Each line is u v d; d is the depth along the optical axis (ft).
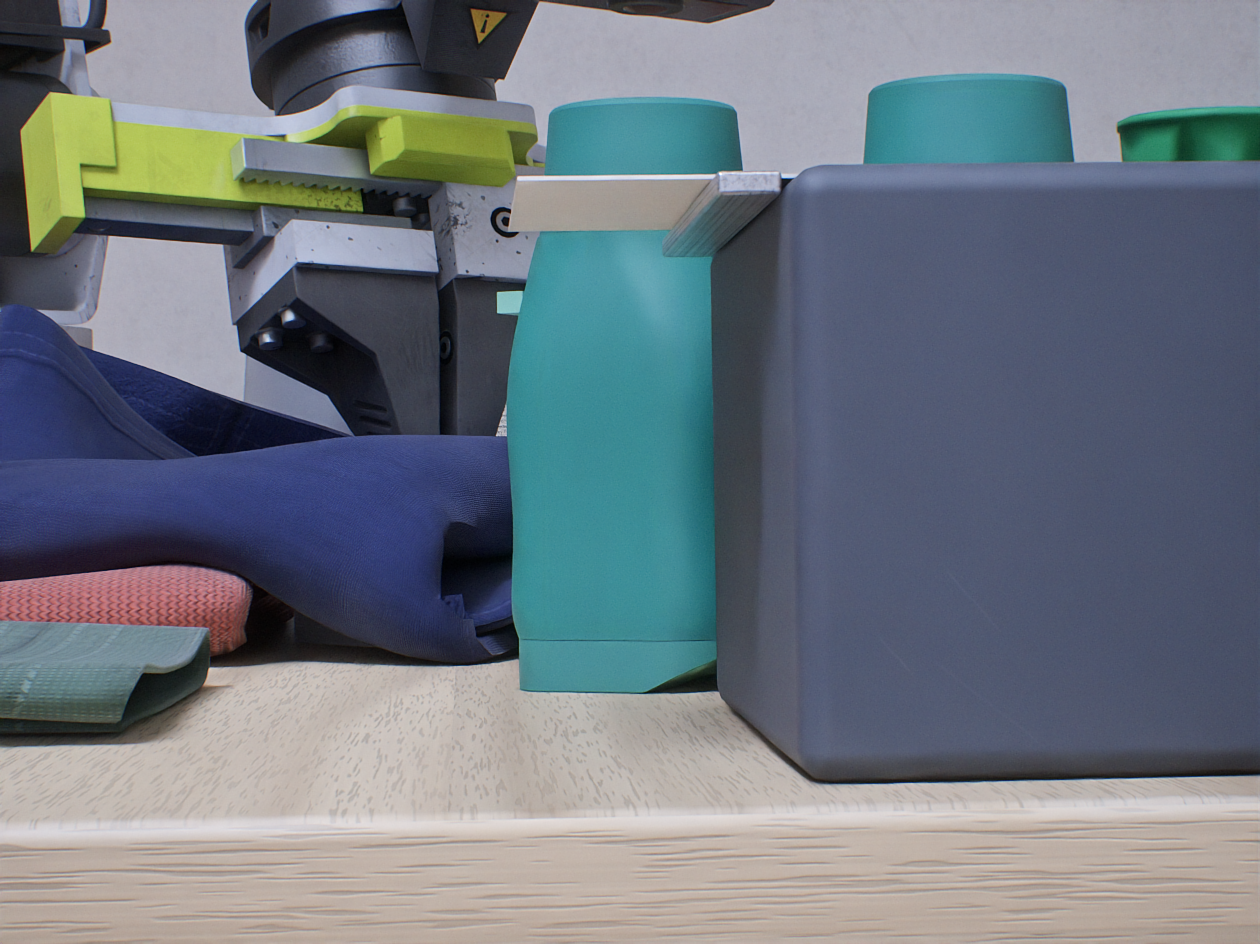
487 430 2.341
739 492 1.381
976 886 1.079
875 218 1.145
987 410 1.147
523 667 1.685
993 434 1.147
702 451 1.645
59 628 1.700
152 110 2.292
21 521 2.053
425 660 1.987
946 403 1.146
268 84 2.448
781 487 1.197
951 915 1.078
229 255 2.381
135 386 2.488
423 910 1.067
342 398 2.360
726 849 1.074
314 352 2.360
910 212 1.146
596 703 1.583
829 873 1.076
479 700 1.618
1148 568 1.150
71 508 2.023
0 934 1.059
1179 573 1.151
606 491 1.657
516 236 2.379
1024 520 1.147
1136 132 1.879
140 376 2.490
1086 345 1.149
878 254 1.145
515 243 2.376
